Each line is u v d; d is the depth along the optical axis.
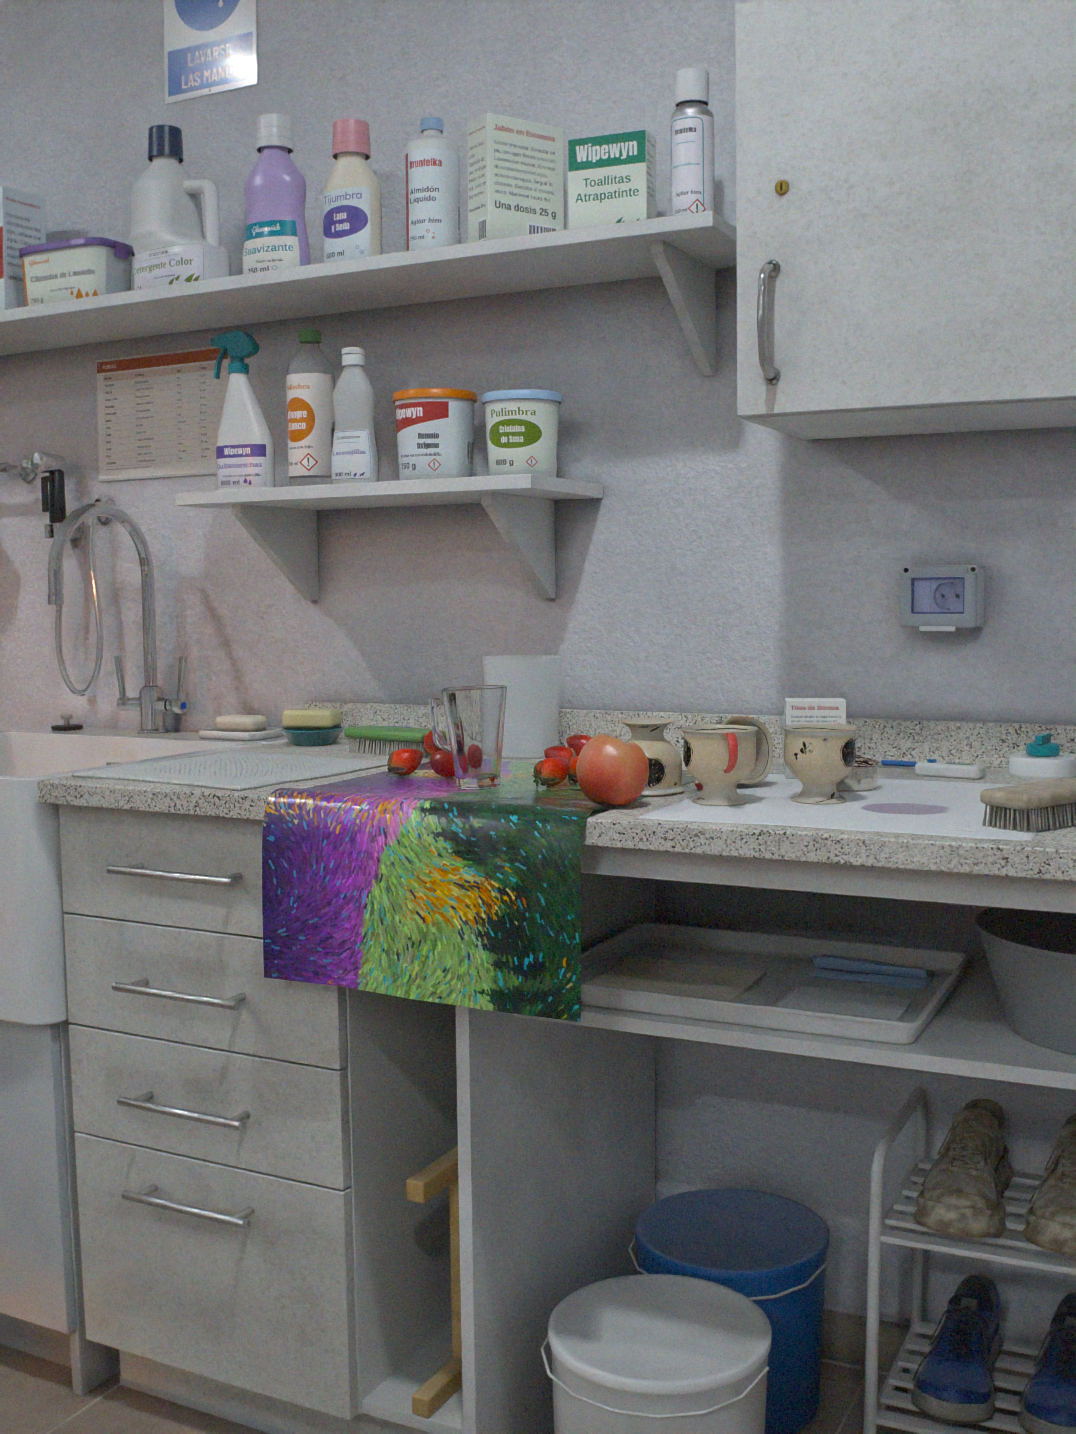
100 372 2.574
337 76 2.307
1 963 1.941
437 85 2.227
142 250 2.295
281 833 1.688
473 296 2.223
